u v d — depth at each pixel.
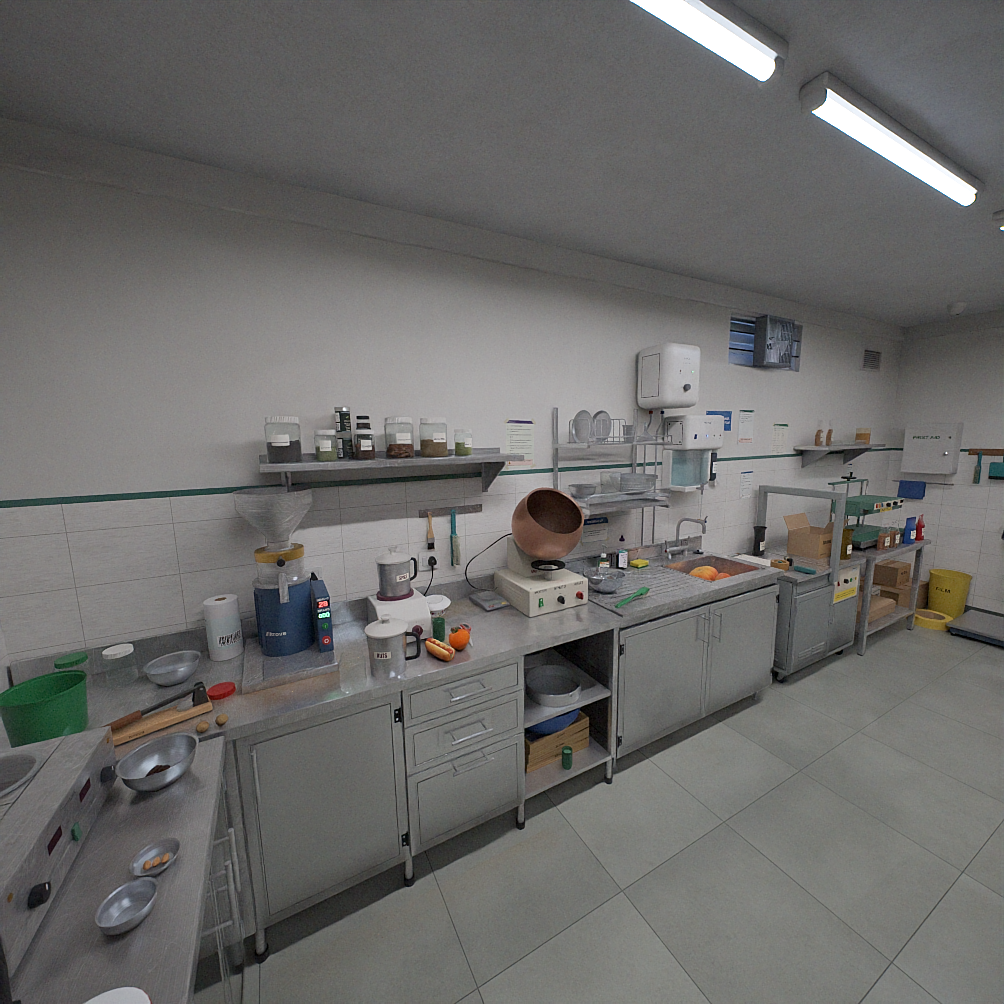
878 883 1.667
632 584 2.446
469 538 2.280
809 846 1.820
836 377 3.803
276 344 1.763
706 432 2.766
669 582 2.469
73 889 0.822
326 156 1.552
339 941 1.503
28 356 1.432
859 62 1.191
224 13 1.026
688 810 2.003
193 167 1.573
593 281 2.460
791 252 2.451
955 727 2.530
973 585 4.001
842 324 3.700
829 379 3.753
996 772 2.195
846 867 1.730
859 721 2.595
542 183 1.740
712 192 1.825
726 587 2.386
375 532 2.041
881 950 1.452
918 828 1.894
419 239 1.956
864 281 2.949
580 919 1.560
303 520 1.886
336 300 1.848
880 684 2.969
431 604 2.016
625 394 2.677
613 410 2.647
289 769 1.382
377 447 2.004
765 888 1.655
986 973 1.387
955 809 1.985
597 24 1.069
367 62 1.166
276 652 1.624
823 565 3.063
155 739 1.131
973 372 3.888
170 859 0.876
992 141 1.529
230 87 1.242
